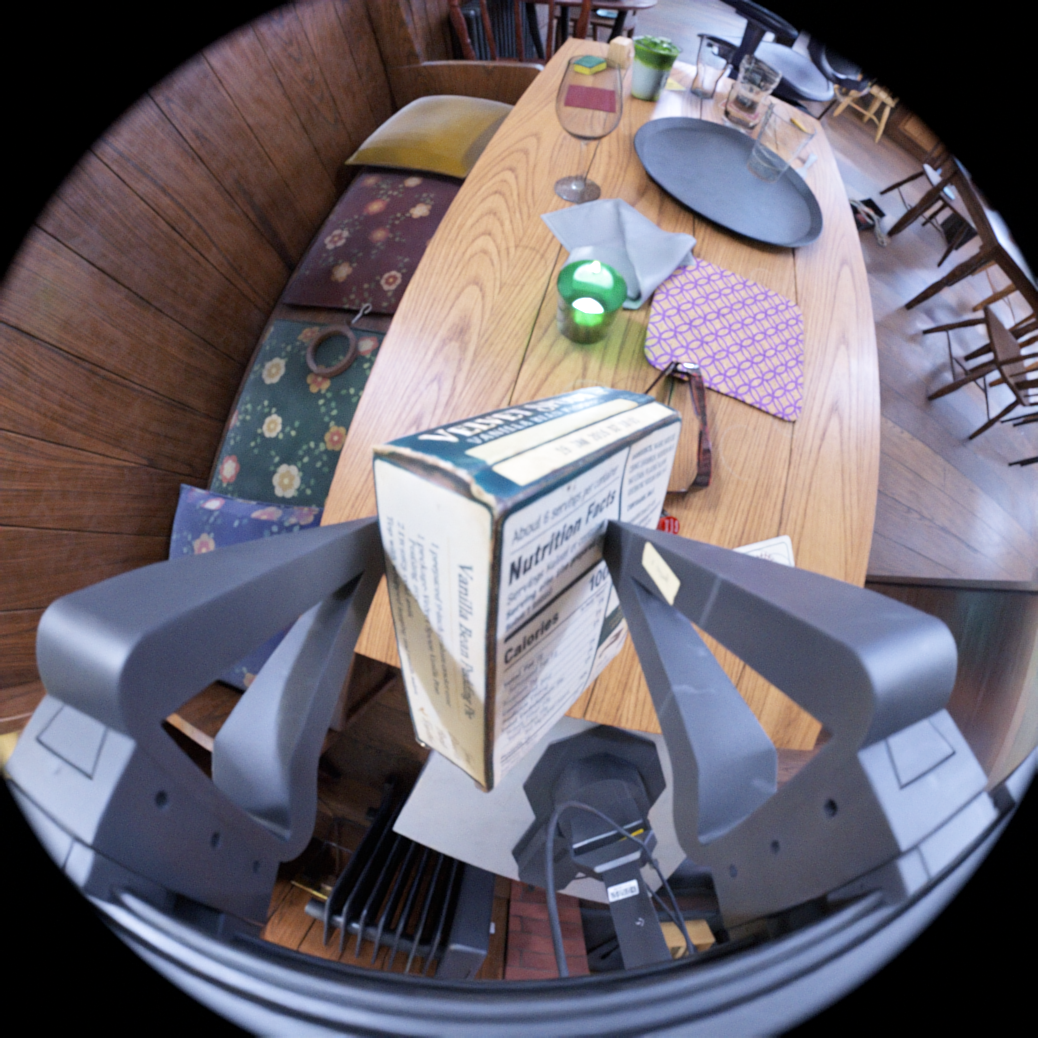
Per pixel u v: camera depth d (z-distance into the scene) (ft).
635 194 1.516
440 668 0.305
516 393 1.462
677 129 1.535
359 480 1.456
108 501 1.582
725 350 1.442
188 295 1.705
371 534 0.279
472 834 1.725
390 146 2.153
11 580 0.893
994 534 3.689
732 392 1.431
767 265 1.483
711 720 0.198
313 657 0.217
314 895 2.430
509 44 3.026
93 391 1.274
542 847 1.545
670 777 1.724
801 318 1.447
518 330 1.478
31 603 1.035
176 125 0.861
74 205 0.623
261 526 1.987
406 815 1.737
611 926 3.116
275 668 0.207
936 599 1.933
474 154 2.218
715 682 0.217
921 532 3.749
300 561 0.185
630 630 0.279
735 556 0.205
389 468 0.240
